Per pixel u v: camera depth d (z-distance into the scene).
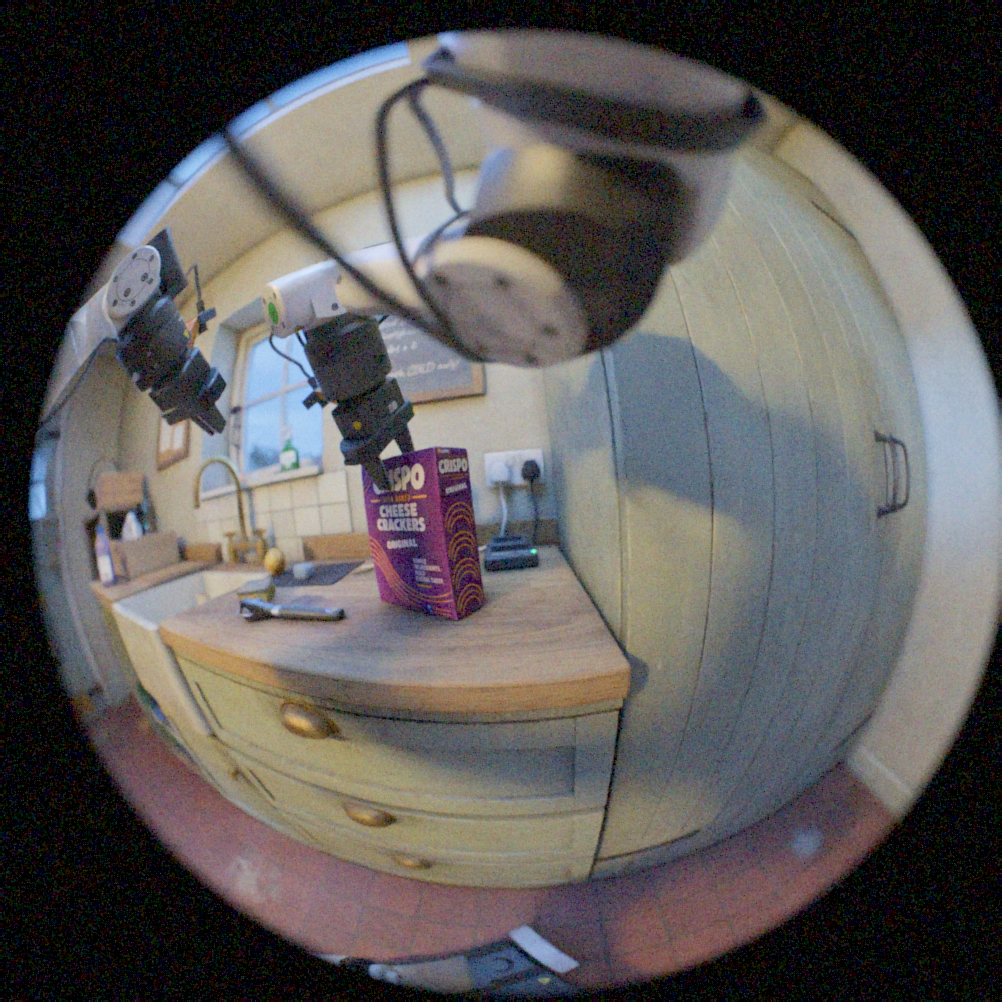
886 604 0.284
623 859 0.338
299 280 0.169
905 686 0.236
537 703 0.234
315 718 0.251
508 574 0.548
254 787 0.296
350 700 0.235
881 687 0.320
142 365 0.094
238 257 0.640
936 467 0.223
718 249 0.228
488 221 0.062
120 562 0.408
